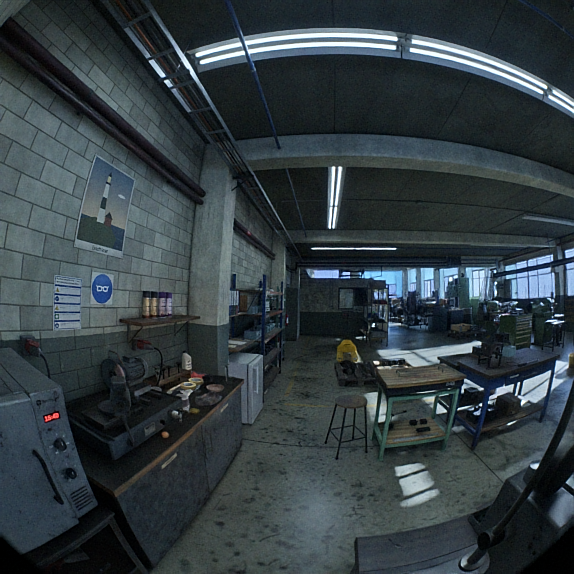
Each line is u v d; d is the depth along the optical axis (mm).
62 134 875
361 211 4918
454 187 3336
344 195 4169
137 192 1629
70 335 1008
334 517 1048
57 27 501
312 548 754
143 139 1481
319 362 5768
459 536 228
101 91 1067
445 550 198
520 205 3415
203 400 1519
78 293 1101
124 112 1338
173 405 1172
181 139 2164
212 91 1832
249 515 1082
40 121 699
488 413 1670
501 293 8617
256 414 2751
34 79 551
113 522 398
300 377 4603
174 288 2177
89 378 1088
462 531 242
